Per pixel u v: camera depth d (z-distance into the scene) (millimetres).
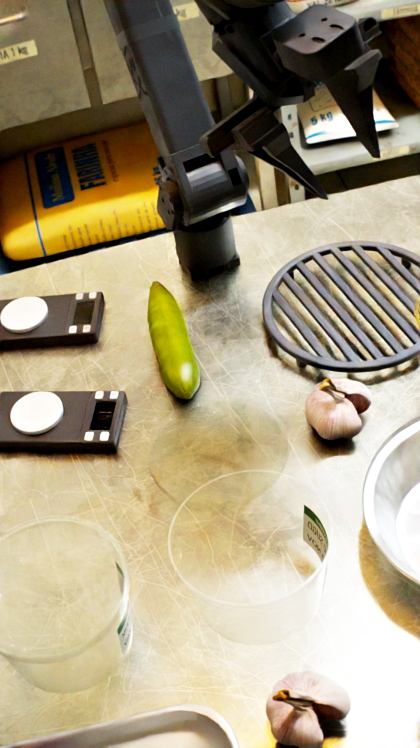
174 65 924
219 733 684
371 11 2168
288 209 1103
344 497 824
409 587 756
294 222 1085
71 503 858
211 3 683
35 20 1944
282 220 1090
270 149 722
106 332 1003
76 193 2423
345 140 2481
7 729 714
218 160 952
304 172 751
